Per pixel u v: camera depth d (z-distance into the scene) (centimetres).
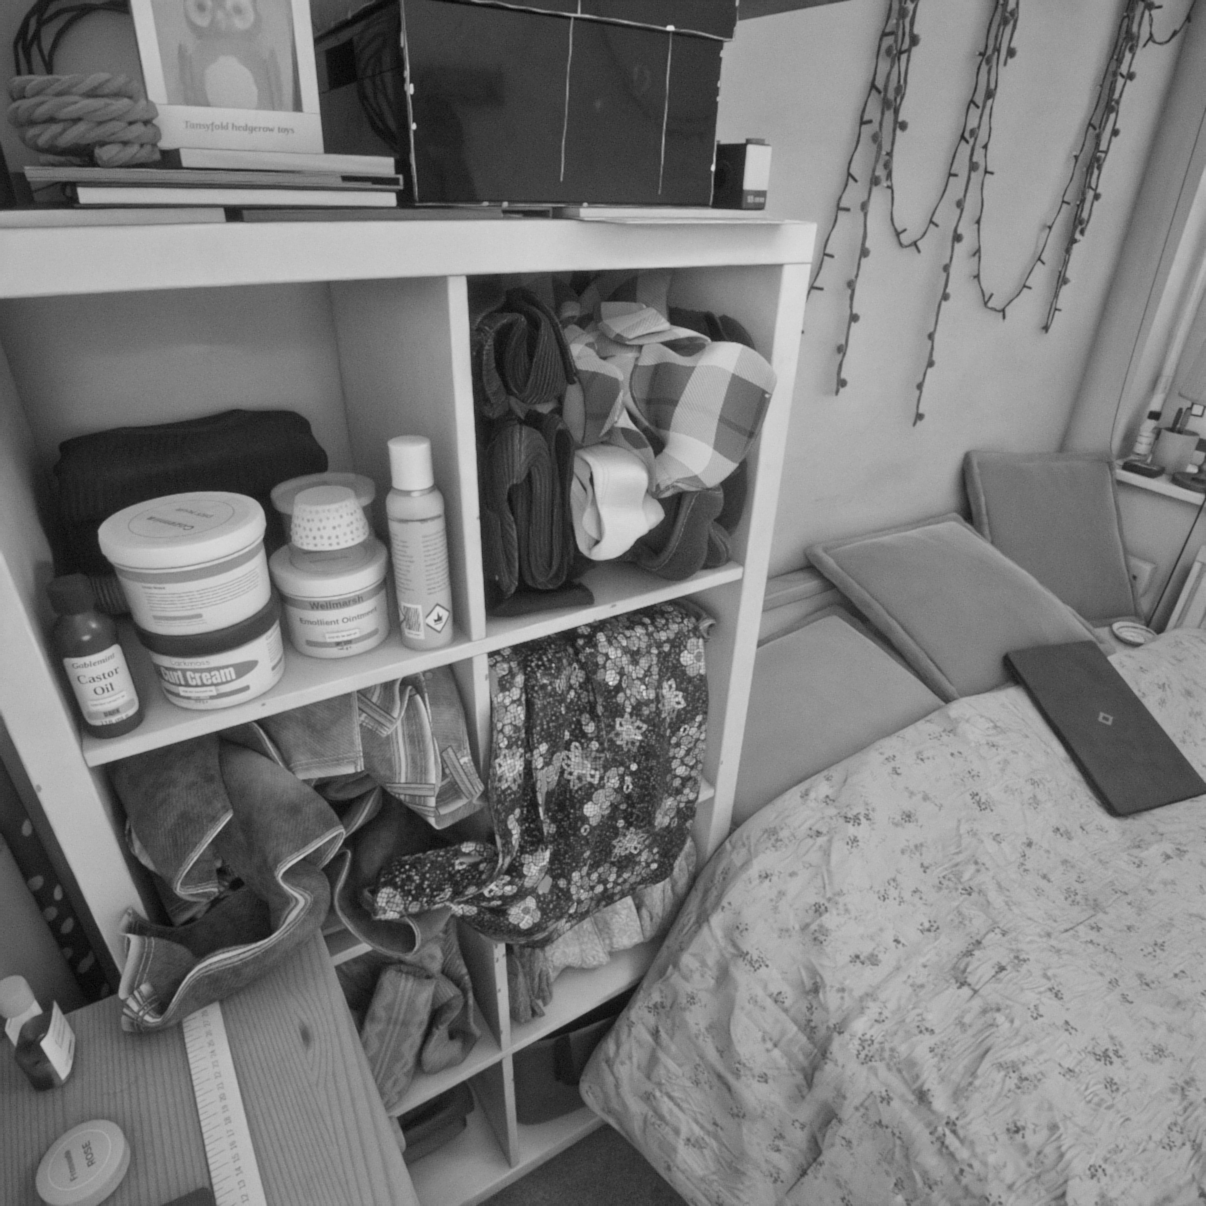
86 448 76.3
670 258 67.5
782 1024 97.9
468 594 72.3
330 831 67.2
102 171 46.0
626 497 72.4
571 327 79.1
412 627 72.1
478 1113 134.1
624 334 76.1
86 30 69.8
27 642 53.3
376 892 77.7
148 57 50.3
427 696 79.8
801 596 154.1
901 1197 86.6
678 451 73.4
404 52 52.0
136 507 62.8
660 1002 110.3
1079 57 141.4
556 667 84.3
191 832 62.6
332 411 97.5
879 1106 88.3
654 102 62.9
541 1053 119.8
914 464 168.4
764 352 79.8
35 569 61.0
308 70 54.9
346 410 95.5
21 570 55.2
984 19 125.5
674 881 116.8
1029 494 175.7
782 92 111.6
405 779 79.2
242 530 59.6
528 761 85.4
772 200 119.0
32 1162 52.9
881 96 121.3
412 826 91.0
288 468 77.1
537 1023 113.1
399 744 79.0
